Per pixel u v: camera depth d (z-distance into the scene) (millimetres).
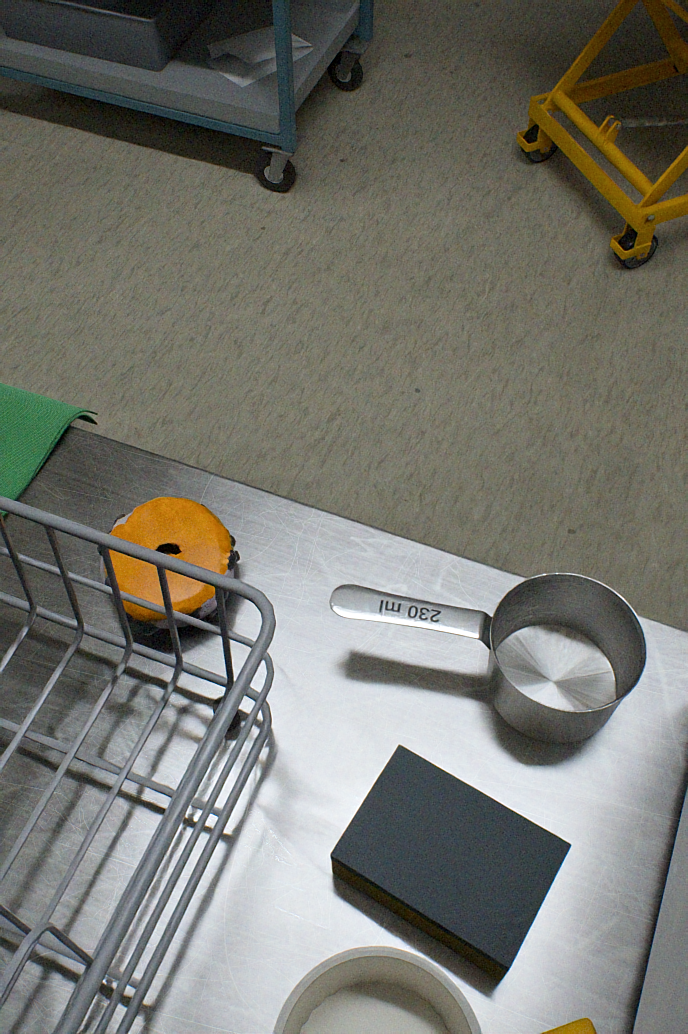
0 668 547
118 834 520
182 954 488
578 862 511
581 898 501
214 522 588
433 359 1919
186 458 1791
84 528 475
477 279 2040
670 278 2039
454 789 499
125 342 1948
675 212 1959
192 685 566
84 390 1881
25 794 532
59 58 2185
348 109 2360
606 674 566
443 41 2514
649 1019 429
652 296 2010
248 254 2085
